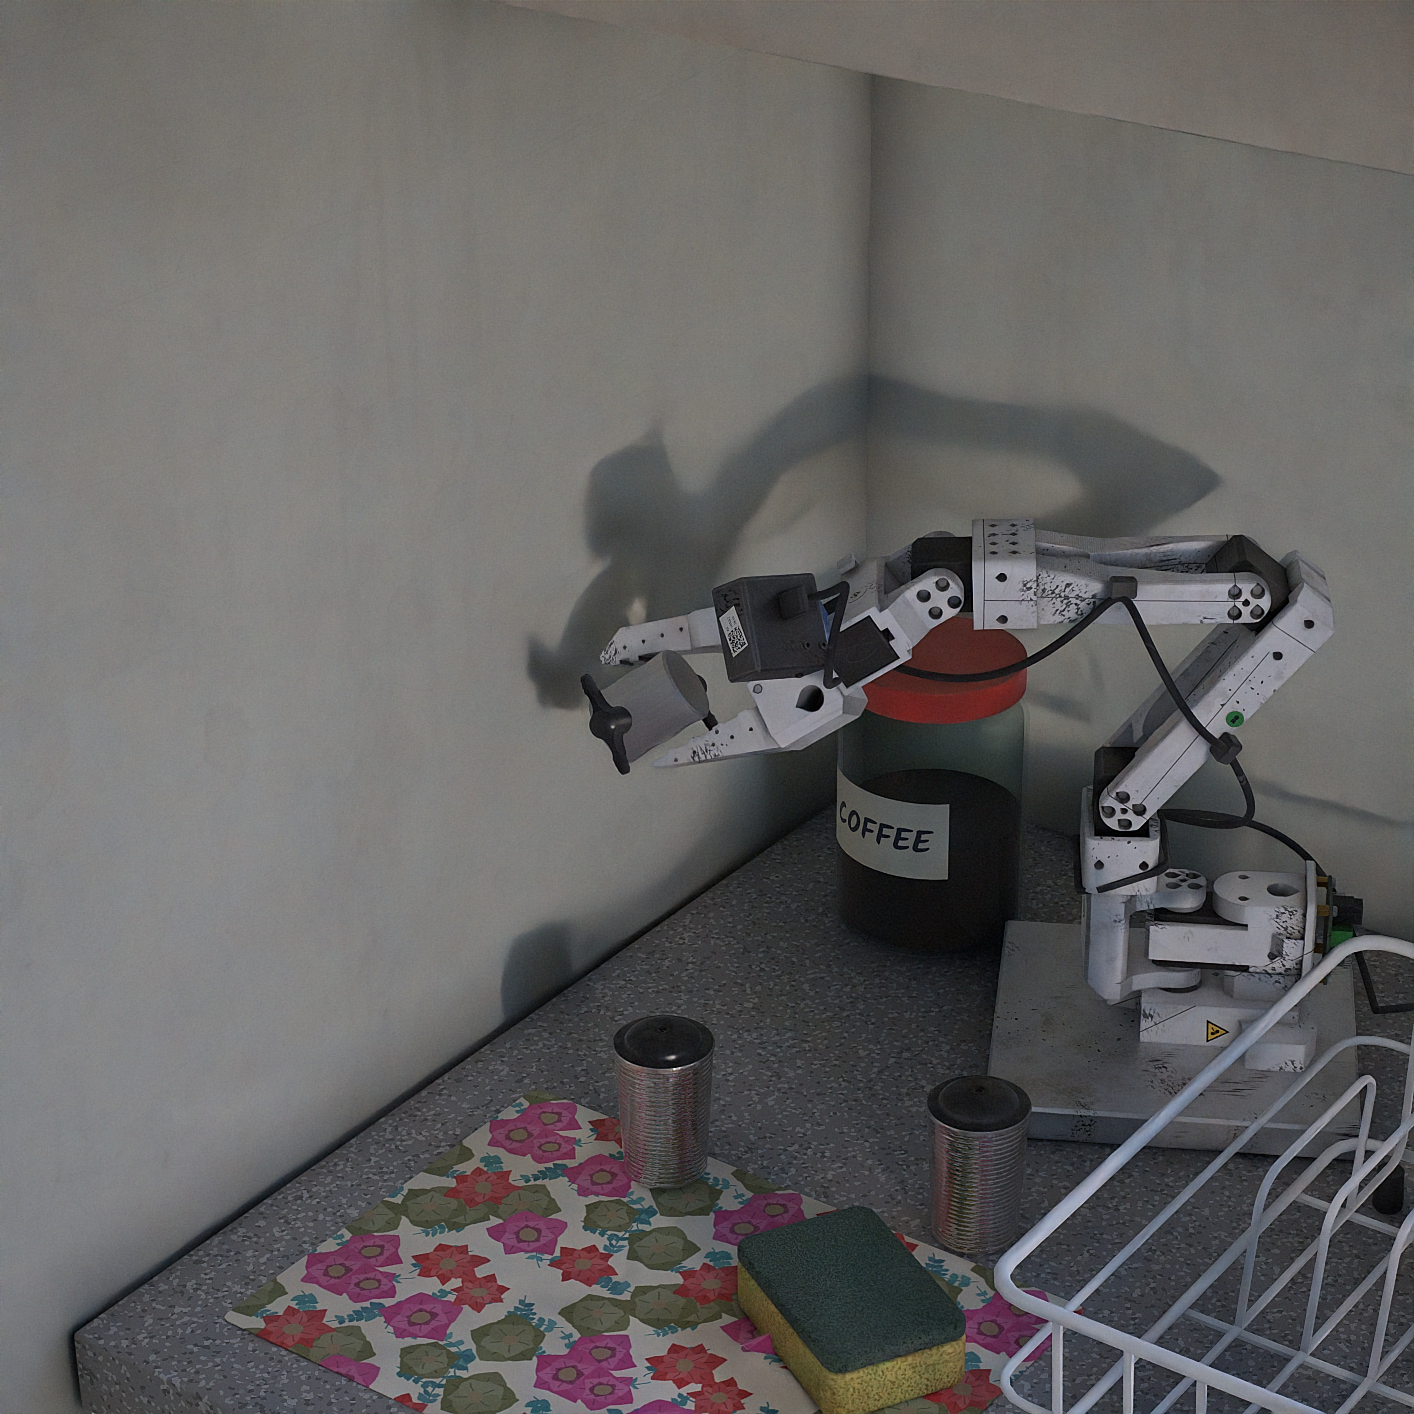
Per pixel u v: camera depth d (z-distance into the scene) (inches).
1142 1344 49.11
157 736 56.03
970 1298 58.23
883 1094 63.92
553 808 66.00
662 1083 59.91
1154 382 67.35
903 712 65.77
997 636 67.70
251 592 57.04
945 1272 58.89
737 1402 55.77
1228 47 48.84
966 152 67.94
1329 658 67.34
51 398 52.05
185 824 57.18
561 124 60.68
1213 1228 60.02
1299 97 48.47
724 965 68.11
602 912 68.38
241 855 58.60
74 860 55.15
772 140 66.27
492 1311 58.03
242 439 55.87
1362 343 64.31
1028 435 69.60
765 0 53.26
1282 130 48.82
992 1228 59.11
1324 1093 62.50
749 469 68.62
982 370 69.67
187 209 53.42
